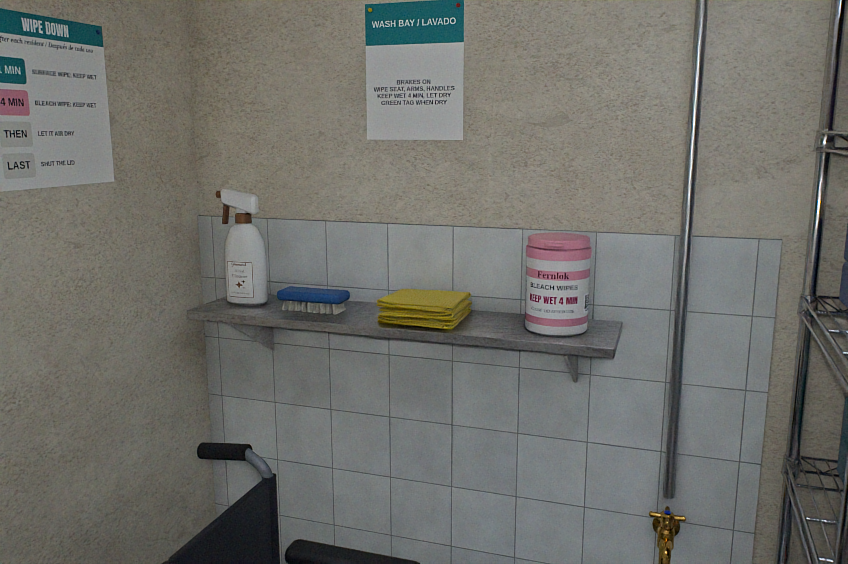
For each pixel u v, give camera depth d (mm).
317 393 1785
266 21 1655
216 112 1738
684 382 1505
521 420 1632
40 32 1328
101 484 1547
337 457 1801
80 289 1459
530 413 1623
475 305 1616
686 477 1540
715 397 1491
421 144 1595
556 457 1623
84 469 1499
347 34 1601
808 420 1451
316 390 1784
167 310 1715
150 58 1607
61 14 1372
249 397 1850
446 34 1532
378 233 1657
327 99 1644
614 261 1504
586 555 1644
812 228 1357
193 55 1729
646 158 1455
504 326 1483
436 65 1550
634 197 1476
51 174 1371
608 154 1477
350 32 1598
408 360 1692
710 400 1496
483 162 1559
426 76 1561
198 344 1836
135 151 1581
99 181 1486
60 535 1449
